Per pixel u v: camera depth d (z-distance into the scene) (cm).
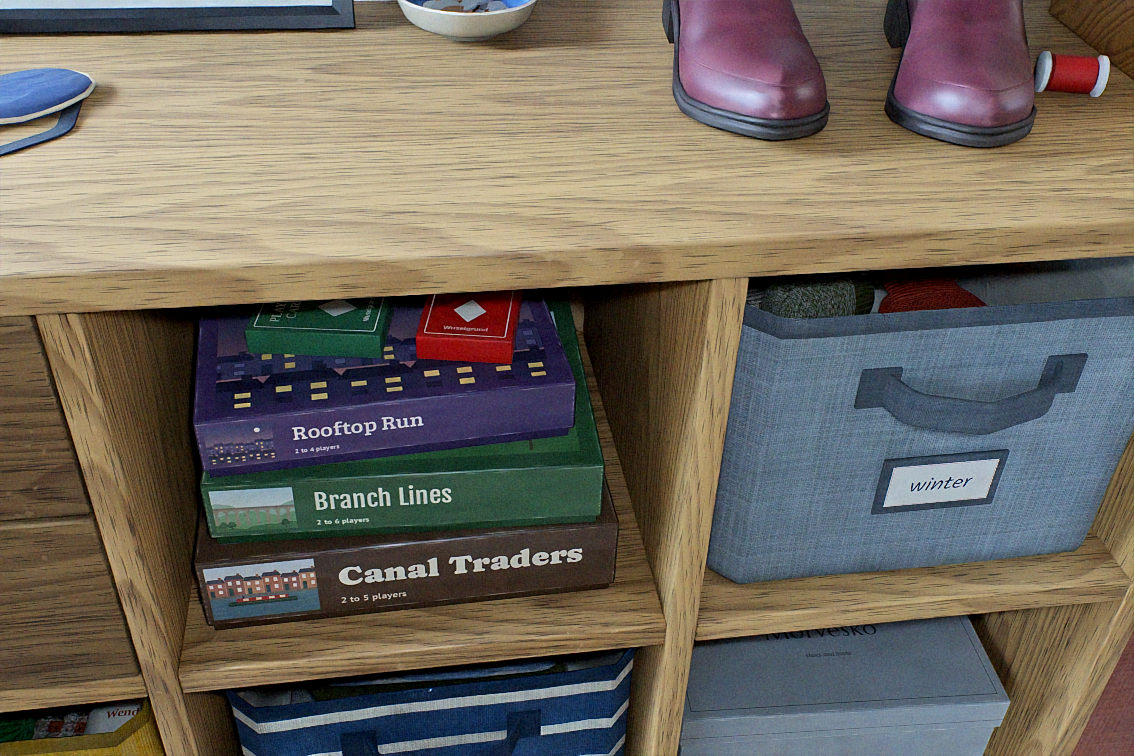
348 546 77.9
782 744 102.3
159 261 57.9
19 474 65.4
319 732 88.1
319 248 59.5
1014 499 84.3
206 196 63.7
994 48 71.9
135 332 72.1
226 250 59.0
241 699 85.6
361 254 59.2
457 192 65.1
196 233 60.3
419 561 79.5
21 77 73.2
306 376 75.4
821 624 85.2
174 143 68.9
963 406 73.6
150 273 57.6
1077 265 89.2
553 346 79.2
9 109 69.5
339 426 73.8
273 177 65.8
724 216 63.8
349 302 79.4
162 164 66.6
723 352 67.9
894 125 74.7
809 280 84.5
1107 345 76.5
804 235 62.4
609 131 72.5
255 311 78.1
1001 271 99.8
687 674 86.2
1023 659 104.4
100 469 66.0
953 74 70.0
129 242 59.3
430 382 75.4
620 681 91.7
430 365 76.9
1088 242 65.6
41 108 70.4
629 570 86.8
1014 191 67.5
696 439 71.8
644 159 69.4
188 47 81.5
